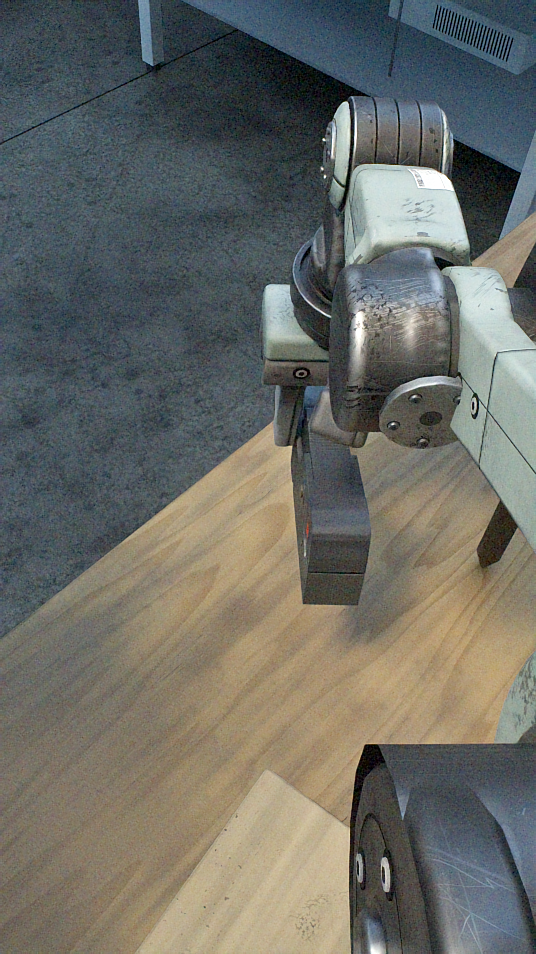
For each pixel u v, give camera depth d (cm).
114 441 172.5
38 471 167.3
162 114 241.5
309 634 51.6
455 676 50.4
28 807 45.0
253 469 58.6
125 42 263.5
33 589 152.2
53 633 50.9
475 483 58.8
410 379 24.0
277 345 38.6
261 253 208.5
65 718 47.9
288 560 54.5
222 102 246.5
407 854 6.9
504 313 23.9
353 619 52.3
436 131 30.3
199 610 52.2
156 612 52.0
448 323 23.8
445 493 58.2
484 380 21.8
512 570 54.9
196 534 55.4
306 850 43.5
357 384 24.1
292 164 230.5
